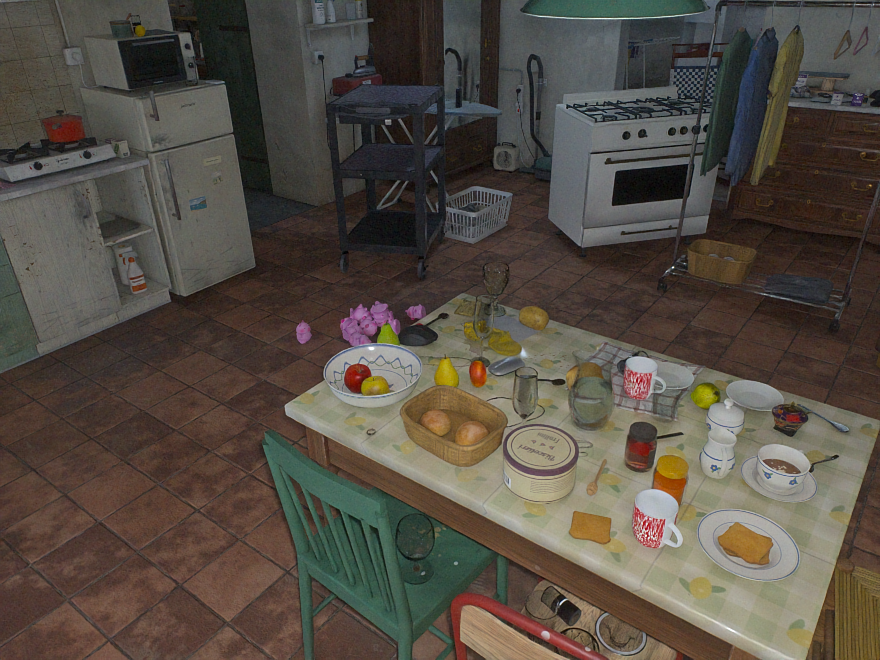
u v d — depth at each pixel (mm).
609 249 4738
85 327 3778
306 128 5345
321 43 5174
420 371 1844
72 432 3049
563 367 2000
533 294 4148
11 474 2815
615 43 5502
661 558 1377
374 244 4366
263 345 3679
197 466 2829
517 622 1182
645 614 1413
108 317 3869
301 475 1516
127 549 2447
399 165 4239
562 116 4527
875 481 2677
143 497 2677
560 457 1506
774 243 4755
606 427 1749
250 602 2240
